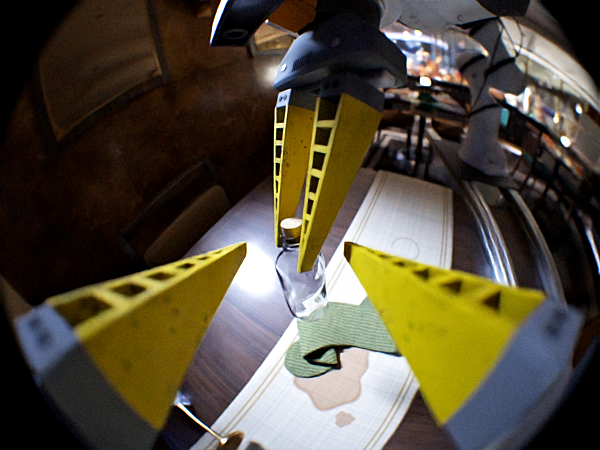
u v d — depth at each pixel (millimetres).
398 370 200
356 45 57
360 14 61
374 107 82
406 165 1912
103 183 445
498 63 181
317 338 245
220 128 894
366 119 84
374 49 54
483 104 318
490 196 1370
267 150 1263
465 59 284
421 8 73
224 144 955
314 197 101
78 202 347
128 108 436
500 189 410
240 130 1013
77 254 356
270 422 162
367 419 152
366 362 222
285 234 132
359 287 317
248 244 428
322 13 64
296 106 114
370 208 451
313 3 60
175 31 407
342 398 186
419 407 143
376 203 460
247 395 197
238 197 1171
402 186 494
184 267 57
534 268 212
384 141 2412
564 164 475
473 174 424
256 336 276
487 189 1449
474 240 327
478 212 340
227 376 222
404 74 67
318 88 100
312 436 142
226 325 293
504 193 388
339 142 84
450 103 1362
